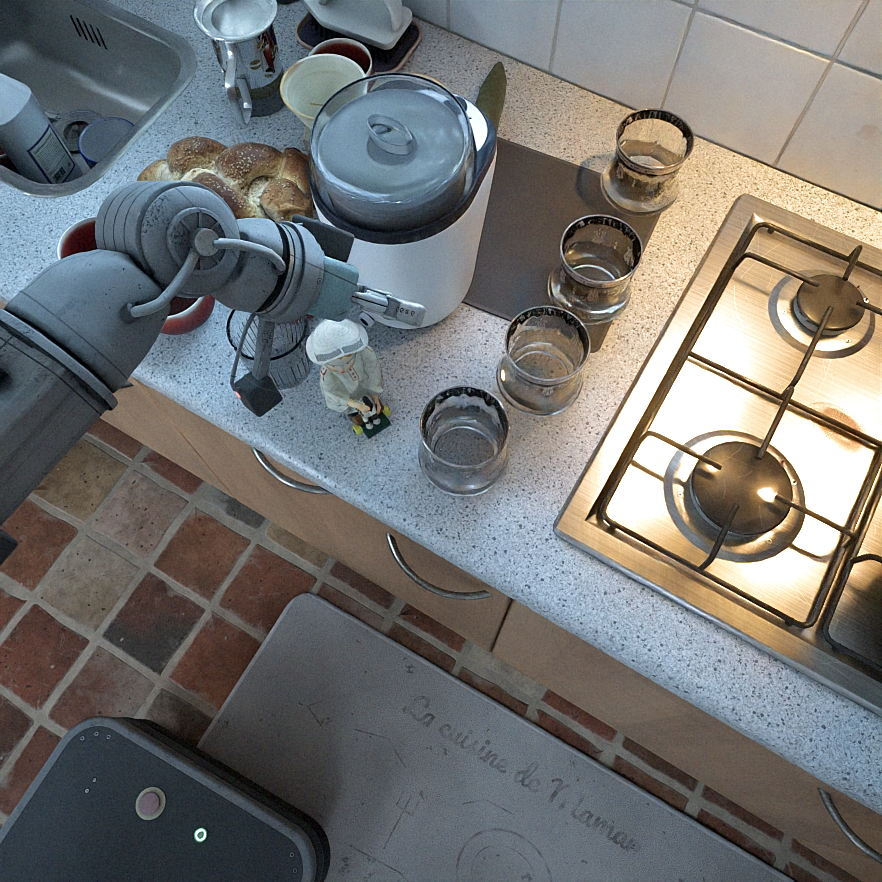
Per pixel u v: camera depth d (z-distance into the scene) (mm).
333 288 536
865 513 769
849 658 716
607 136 962
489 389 829
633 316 862
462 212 681
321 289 530
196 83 1001
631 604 739
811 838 1225
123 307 429
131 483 1748
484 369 838
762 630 721
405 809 1482
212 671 1589
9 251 903
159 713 1558
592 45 933
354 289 550
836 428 804
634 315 863
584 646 953
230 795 1253
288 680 1575
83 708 1564
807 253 888
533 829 1467
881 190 889
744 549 751
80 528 1710
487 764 1511
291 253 506
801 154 905
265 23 874
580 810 1479
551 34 951
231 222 465
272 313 525
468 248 748
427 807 1483
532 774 1502
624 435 798
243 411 822
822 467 788
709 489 753
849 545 736
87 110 1187
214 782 1261
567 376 742
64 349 418
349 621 1619
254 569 1669
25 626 1627
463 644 1605
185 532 1702
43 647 1611
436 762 1513
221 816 1241
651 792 1495
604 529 763
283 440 808
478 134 711
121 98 1185
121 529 1707
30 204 929
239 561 1678
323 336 664
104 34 1088
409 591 1350
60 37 1156
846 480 783
